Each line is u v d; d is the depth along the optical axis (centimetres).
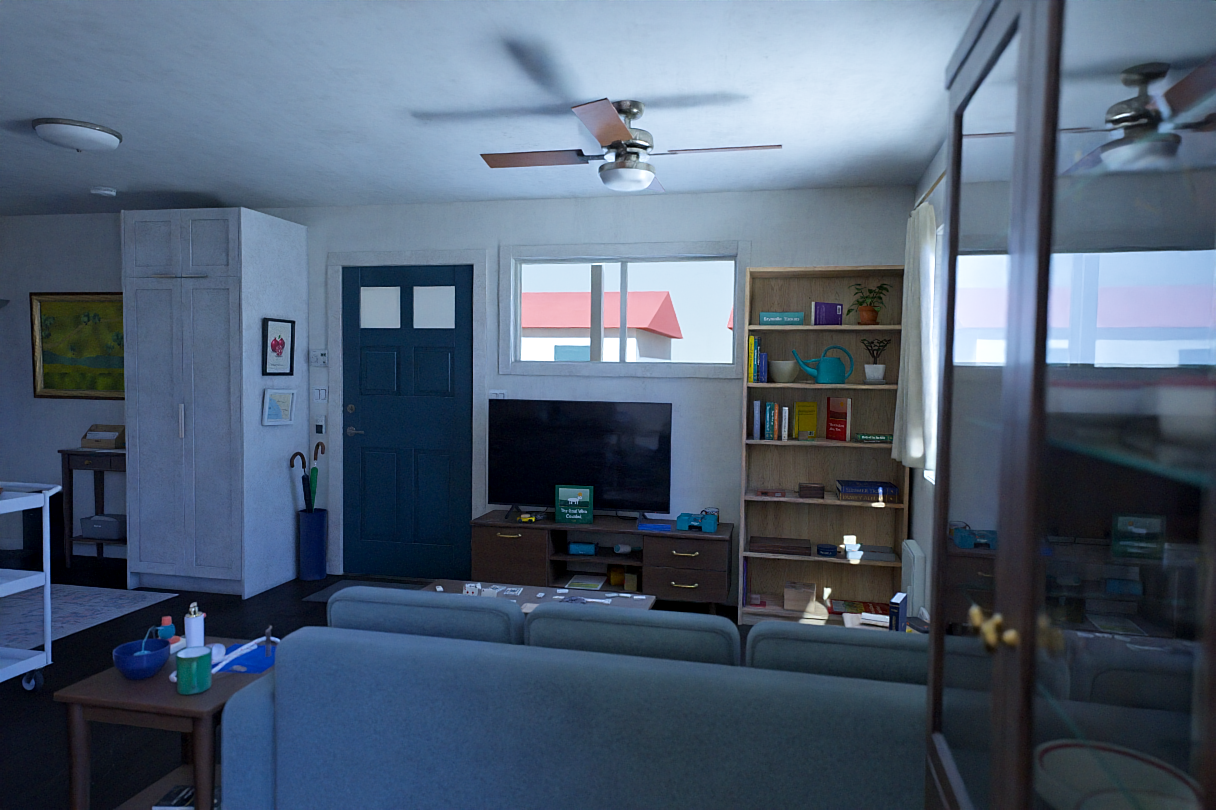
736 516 457.3
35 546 540.4
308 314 513.3
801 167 394.0
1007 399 89.3
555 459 460.4
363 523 513.4
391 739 174.9
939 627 127.5
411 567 505.8
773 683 159.4
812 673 170.0
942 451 126.6
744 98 296.0
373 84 287.4
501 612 188.0
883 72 269.3
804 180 420.5
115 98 309.0
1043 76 80.0
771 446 448.4
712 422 458.0
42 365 559.2
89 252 550.0
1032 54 84.0
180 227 458.8
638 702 162.2
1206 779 46.6
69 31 247.9
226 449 459.2
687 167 396.6
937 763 124.2
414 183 440.1
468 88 289.7
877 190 431.9
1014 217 88.6
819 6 221.6
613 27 236.6
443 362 494.9
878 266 401.4
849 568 441.8
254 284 461.3
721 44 247.7
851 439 432.5
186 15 234.3
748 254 447.4
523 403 463.3
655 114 315.6
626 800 164.1
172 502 469.2
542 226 475.7
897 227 430.4
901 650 166.9
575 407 456.2
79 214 550.3
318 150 376.5
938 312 362.5
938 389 129.8
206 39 251.1
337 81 285.2
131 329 469.2
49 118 335.3
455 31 241.2
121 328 543.2
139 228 465.5
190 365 461.3
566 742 165.8
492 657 172.0
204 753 191.7
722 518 459.2
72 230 552.2
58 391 555.4
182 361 462.5
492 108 311.4
